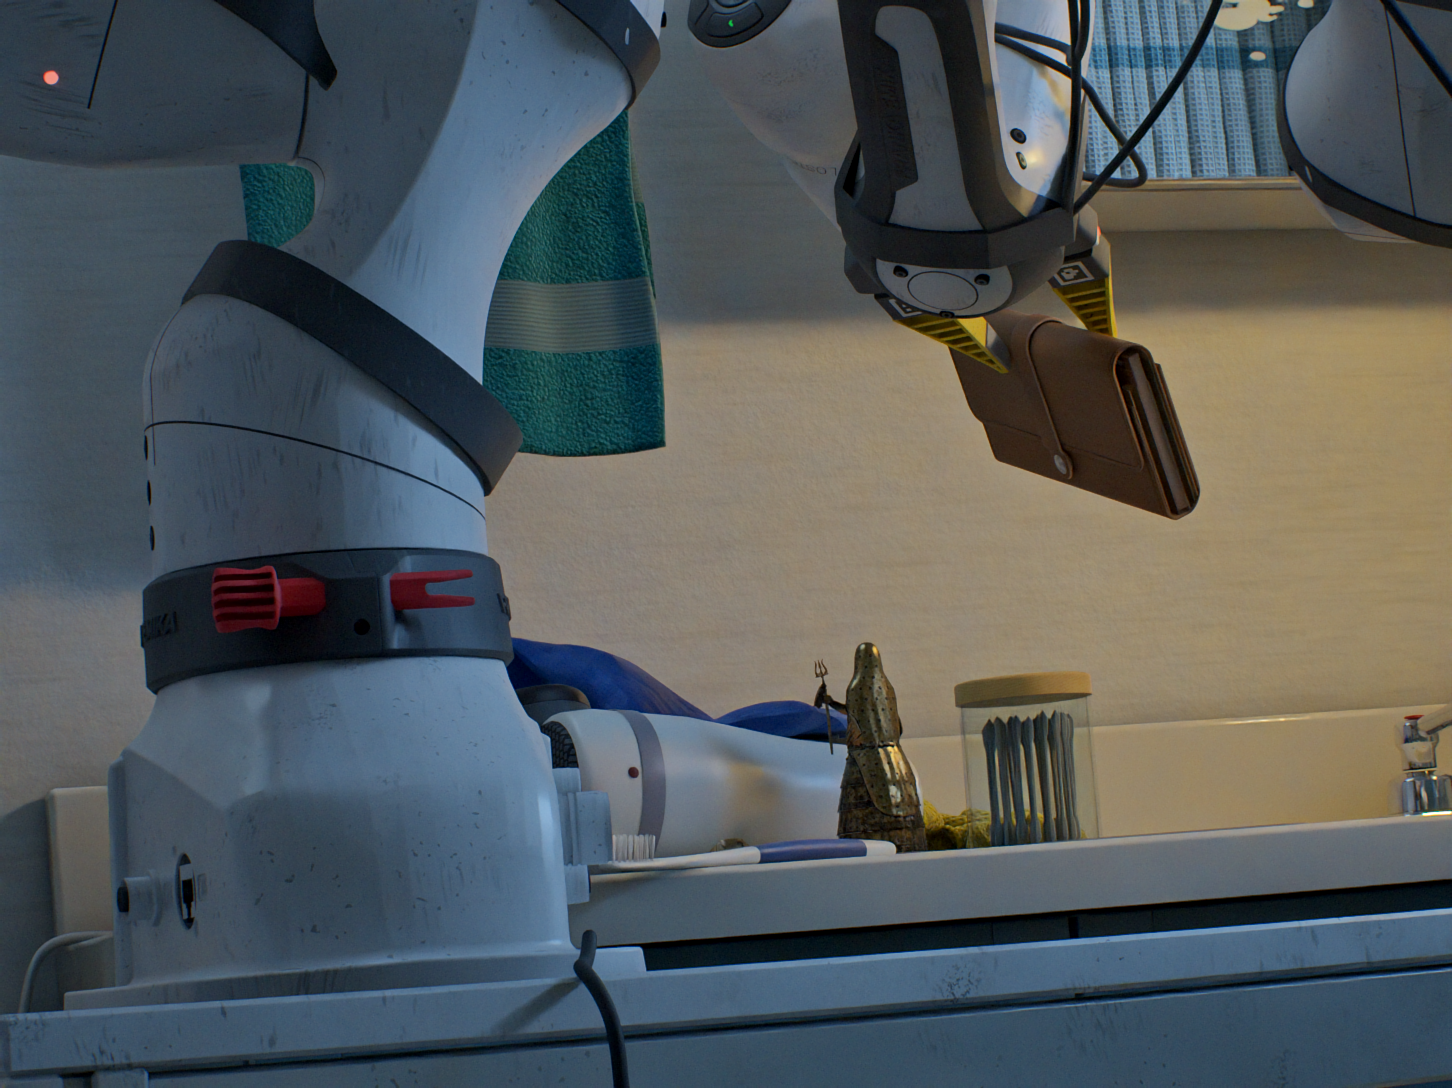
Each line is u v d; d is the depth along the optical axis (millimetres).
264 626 1258
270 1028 1074
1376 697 2576
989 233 1780
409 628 1272
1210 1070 1230
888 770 2001
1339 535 2583
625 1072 1096
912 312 2086
